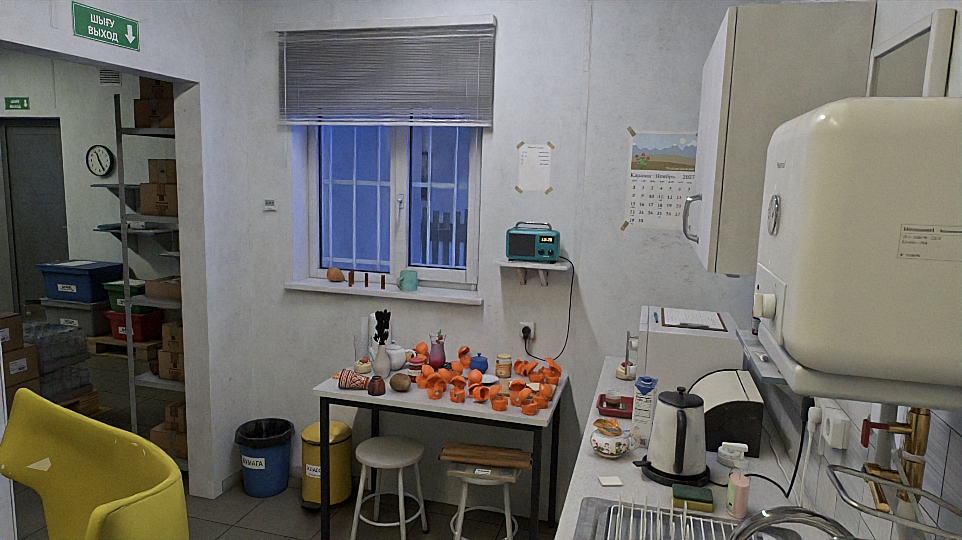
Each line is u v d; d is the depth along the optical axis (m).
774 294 0.836
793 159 0.787
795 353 0.752
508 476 2.491
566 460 2.963
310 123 3.046
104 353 5.429
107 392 4.563
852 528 1.274
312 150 3.275
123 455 1.616
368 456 2.667
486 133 2.863
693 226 2.110
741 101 1.444
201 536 2.818
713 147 1.567
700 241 1.772
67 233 6.156
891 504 0.903
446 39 2.814
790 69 1.408
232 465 3.267
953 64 0.977
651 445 1.695
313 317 3.232
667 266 2.725
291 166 3.152
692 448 1.633
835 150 0.694
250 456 3.113
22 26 2.046
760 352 1.793
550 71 2.750
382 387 2.559
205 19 2.857
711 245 1.503
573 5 2.688
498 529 2.945
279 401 3.356
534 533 2.445
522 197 2.857
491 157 2.871
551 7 2.713
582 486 1.627
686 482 1.624
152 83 3.045
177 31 2.698
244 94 3.160
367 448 2.744
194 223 2.950
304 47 3.019
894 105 0.680
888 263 0.690
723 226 1.489
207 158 2.931
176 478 1.391
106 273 5.542
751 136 1.448
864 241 0.693
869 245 0.692
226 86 3.026
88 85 5.605
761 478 1.700
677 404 1.634
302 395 3.312
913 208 0.676
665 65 2.621
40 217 6.222
